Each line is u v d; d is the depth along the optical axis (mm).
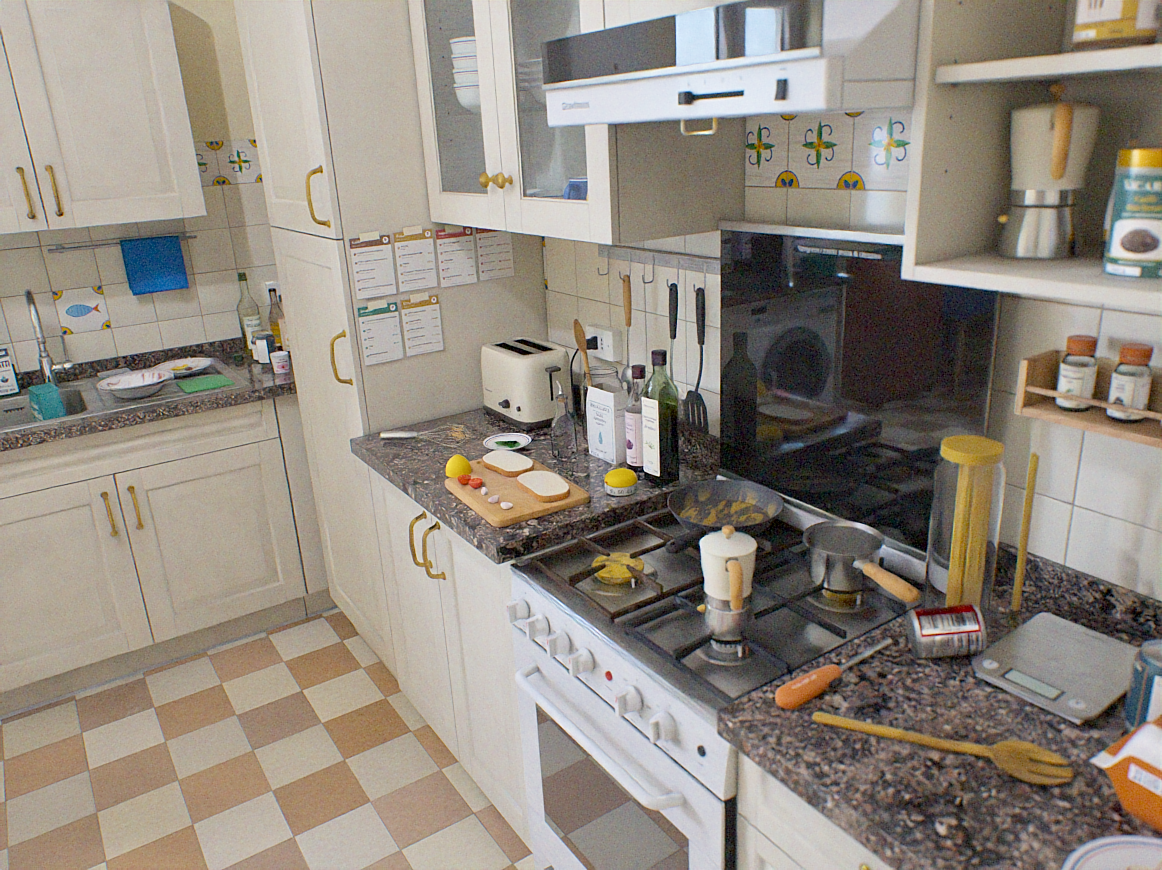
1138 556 1254
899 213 1458
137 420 2592
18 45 2448
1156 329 1168
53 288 2922
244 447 2826
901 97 1049
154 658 2899
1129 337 1198
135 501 2642
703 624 1338
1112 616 1287
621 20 1434
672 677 1293
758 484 1794
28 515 2530
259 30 2254
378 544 2382
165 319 3135
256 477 2879
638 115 1258
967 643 1181
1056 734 1060
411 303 2255
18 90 2473
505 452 2006
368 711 2629
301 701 2693
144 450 2668
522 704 1720
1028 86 1151
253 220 3217
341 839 2152
